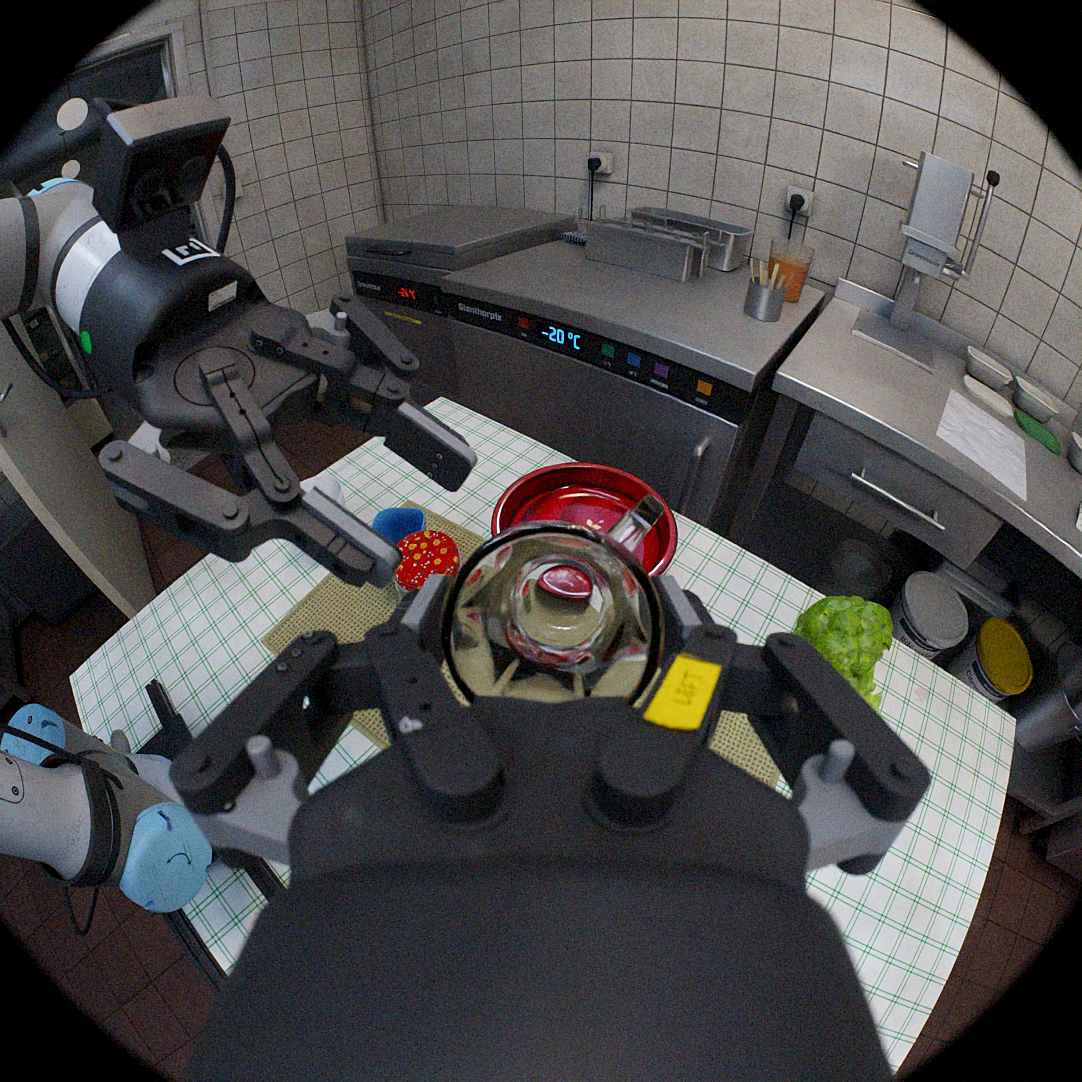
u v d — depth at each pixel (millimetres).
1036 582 972
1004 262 635
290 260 1782
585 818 61
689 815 60
